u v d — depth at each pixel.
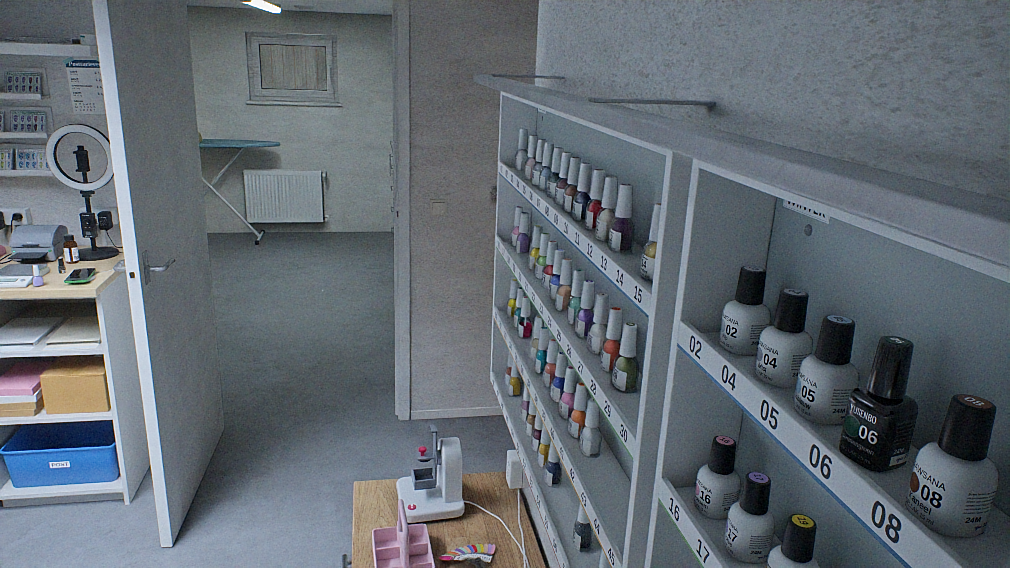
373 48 6.657
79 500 2.863
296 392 3.832
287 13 6.438
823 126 0.528
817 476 0.414
